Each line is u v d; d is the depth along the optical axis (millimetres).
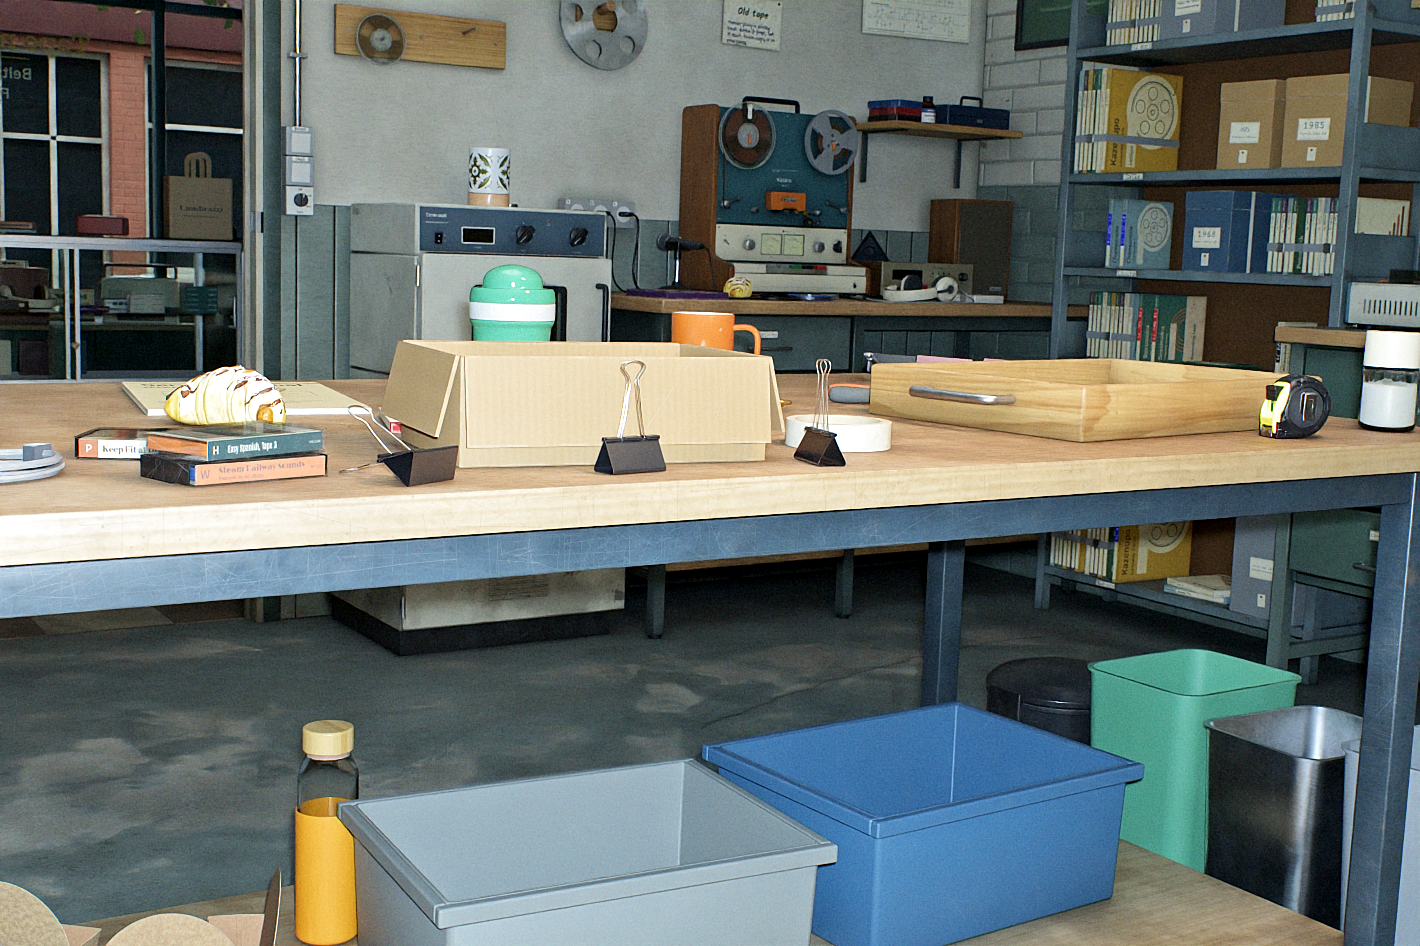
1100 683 2381
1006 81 5195
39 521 1012
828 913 1873
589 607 4139
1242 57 4387
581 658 3987
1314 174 3901
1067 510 1549
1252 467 1596
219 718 3392
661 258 4742
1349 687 3968
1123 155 4490
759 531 1366
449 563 1221
